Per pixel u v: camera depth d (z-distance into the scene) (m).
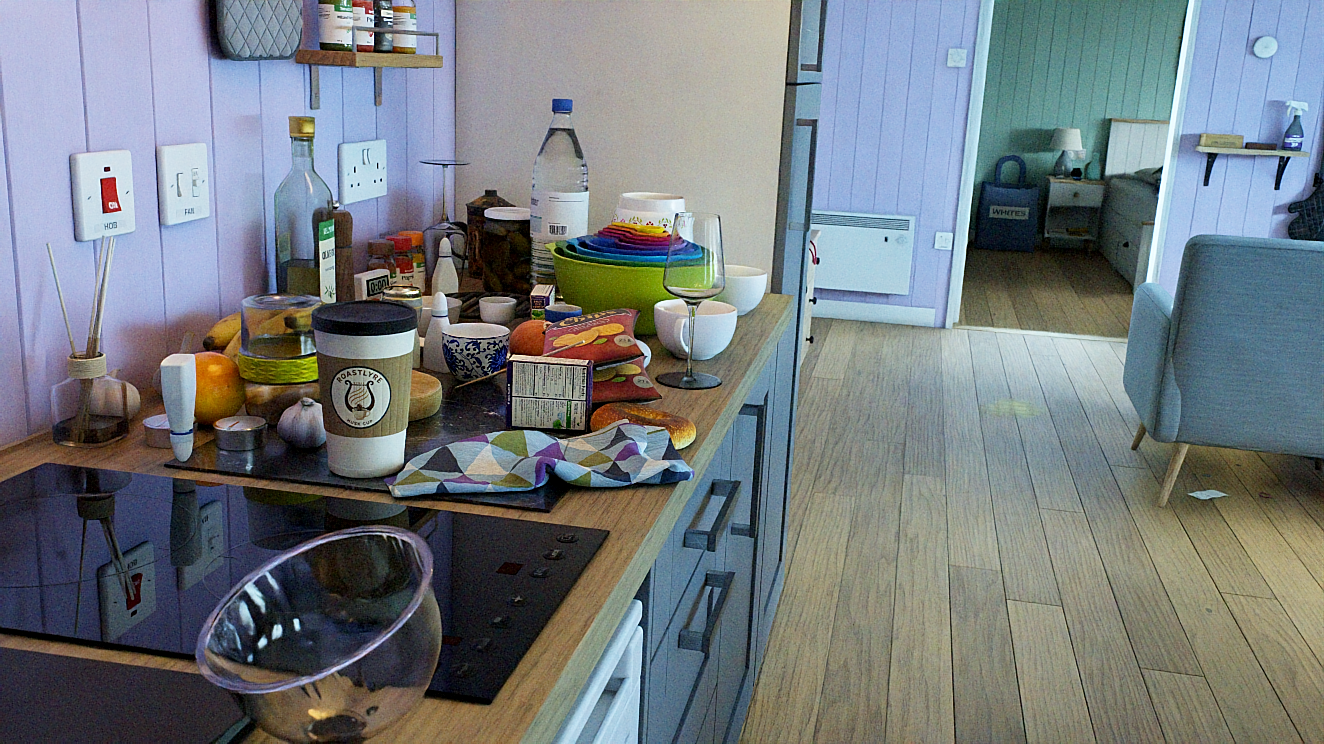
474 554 0.960
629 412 1.283
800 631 2.912
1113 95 9.376
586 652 0.851
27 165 1.162
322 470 1.135
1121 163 9.421
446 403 1.368
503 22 2.133
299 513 1.027
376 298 1.751
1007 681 2.723
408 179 2.015
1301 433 3.744
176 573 0.902
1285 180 5.966
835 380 5.267
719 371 1.582
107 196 1.260
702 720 1.648
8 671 0.731
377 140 1.871
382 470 1.122
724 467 1.624
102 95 1.256
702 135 2.105
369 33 1.694
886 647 2.855
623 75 2.110
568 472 1.113
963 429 4.631
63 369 1.237
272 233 1.608
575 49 2.117
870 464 4.169
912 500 3.838
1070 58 9.380
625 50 2.100
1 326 1.149
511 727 0.725
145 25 1.313
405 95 1.975
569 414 1.278
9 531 0.965
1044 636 2.952
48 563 0.910
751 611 2.177
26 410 1.195
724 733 1.978
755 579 2.163
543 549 0.975
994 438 4.533
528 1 2.115
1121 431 4.705
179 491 1.064
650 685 1.236
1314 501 4.015
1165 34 9.211
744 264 2.141
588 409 1.279
